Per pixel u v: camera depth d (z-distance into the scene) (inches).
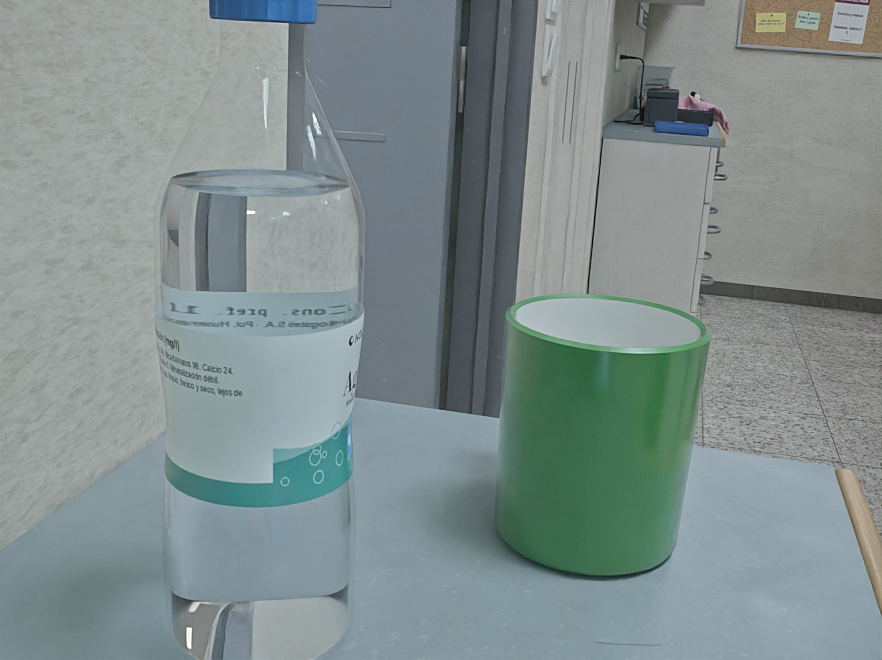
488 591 14.37
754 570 15.35
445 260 60.86
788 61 172.25
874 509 98.39
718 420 120.95
